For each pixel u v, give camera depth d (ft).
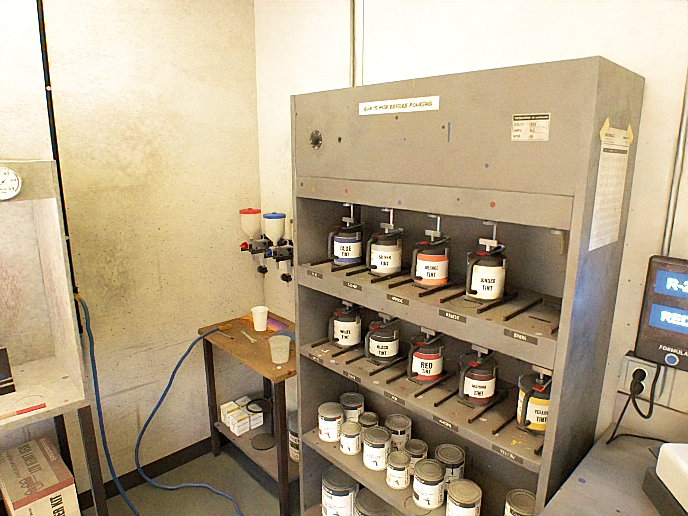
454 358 5.582
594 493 3.409
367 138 4.565
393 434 5.804
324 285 5.408
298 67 7.036
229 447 8.645
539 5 4.311
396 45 5.622
